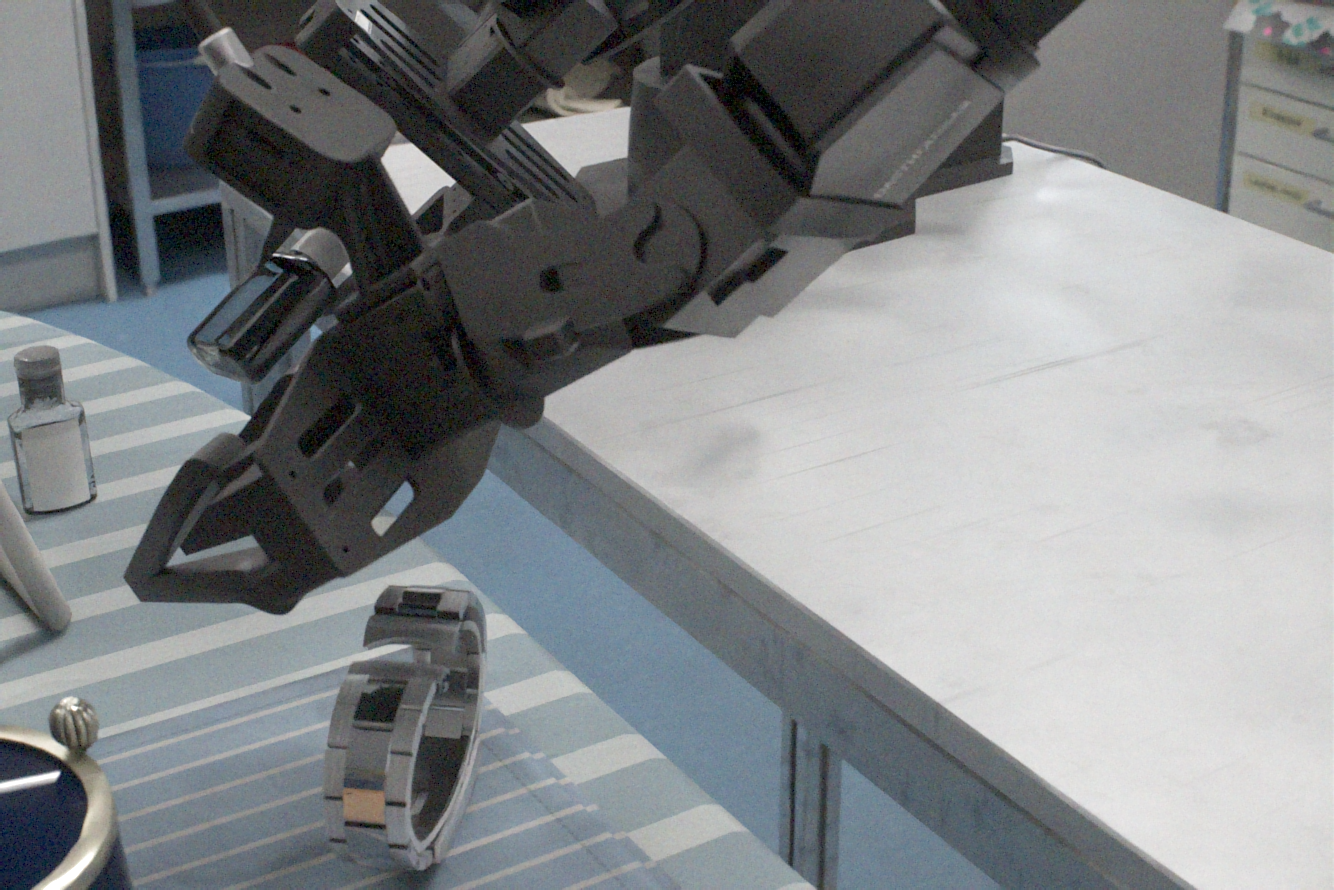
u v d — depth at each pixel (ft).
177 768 2.022
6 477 2.736
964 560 2.263
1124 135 12.404
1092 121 12.638
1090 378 2.781
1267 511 2.369
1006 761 1.881
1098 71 12.463
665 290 1.572
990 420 2.643
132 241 13.120
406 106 2.462
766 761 7.150
